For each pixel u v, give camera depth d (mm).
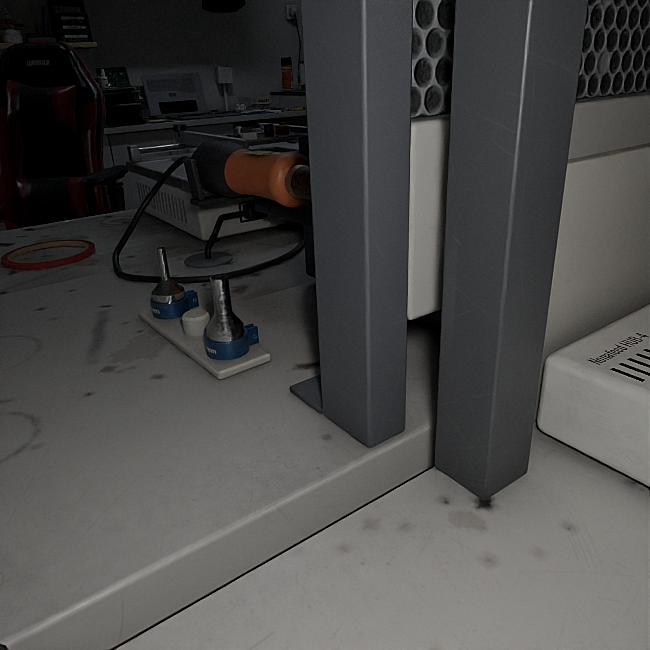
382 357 259
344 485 267
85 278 534
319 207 252
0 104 2223
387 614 193
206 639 187
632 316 295
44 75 2209
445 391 240
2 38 2541
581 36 181
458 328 224
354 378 268
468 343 221
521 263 201
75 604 202
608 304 295
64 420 311
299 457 273
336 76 218
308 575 209
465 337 222
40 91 2150
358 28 202
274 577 209
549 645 180
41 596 205
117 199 2074
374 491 282
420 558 214
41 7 2577
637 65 318
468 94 189
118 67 2931
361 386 265
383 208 231
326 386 291
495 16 174
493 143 187
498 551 215
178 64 3103
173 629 191
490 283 204
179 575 224
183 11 3034
